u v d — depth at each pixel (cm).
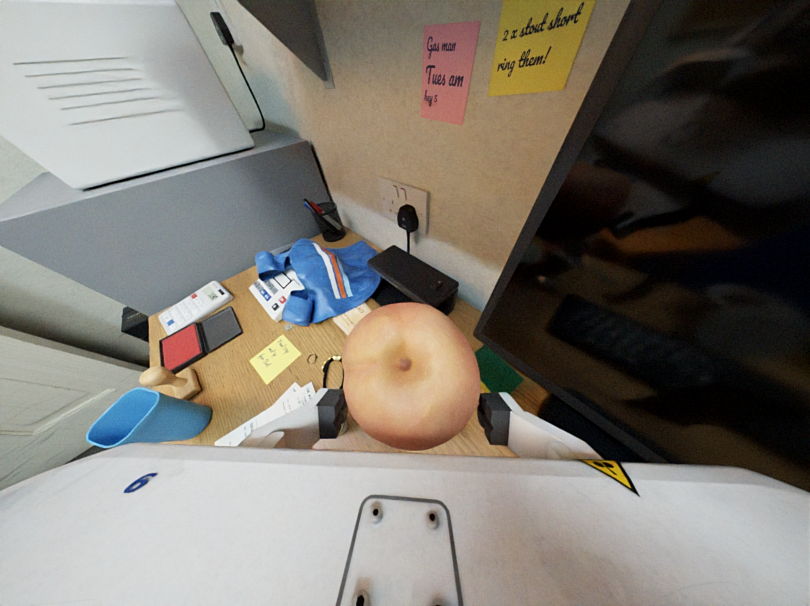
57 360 72.3
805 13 5.3
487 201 27.8
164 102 38.1
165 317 45.3
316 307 41.1
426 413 7.1
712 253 8.7
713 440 13.1
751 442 11.7
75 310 87.3
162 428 25.5
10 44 27.7
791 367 9.0
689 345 11.2
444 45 21.1
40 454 83.7
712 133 7.2
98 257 39.8
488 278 36.1
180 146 42.3
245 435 29.7
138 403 26.8
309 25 31.1
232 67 63.3
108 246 39.9
